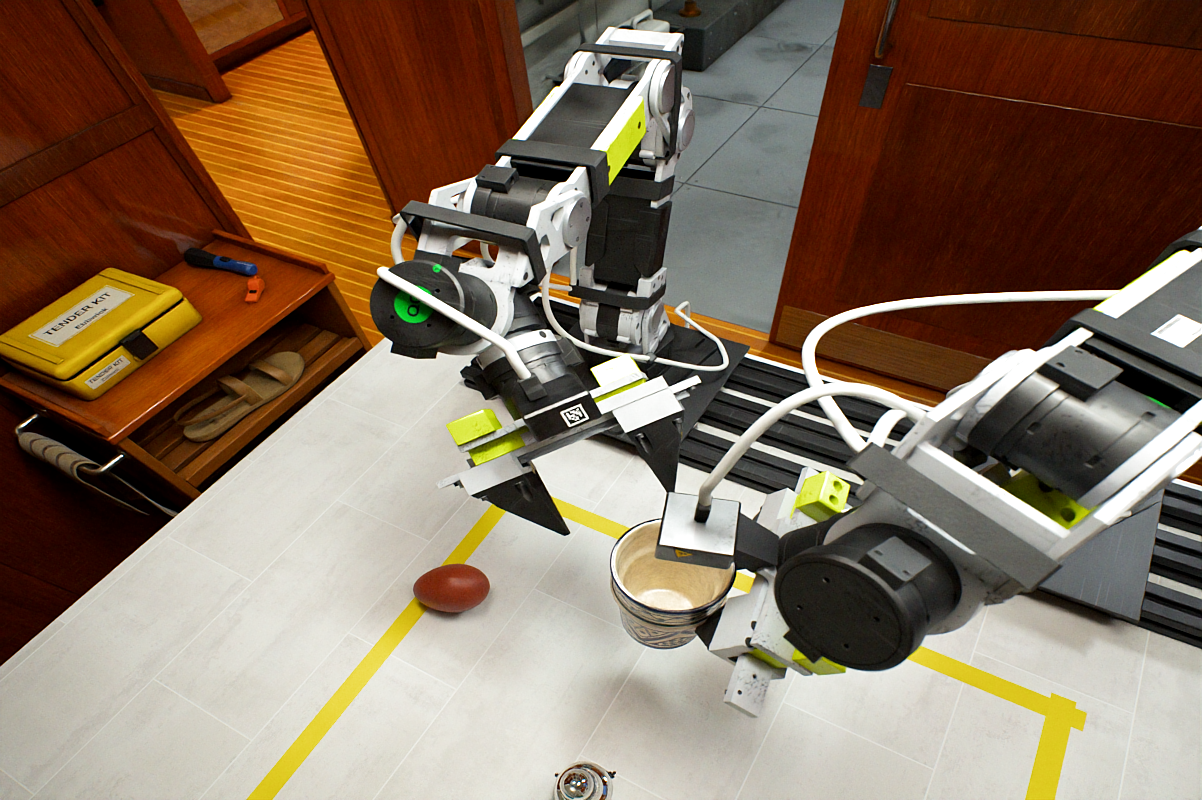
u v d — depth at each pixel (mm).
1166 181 1143
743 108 2797
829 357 1872
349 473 896
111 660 753
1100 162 1164
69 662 754
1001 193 1284
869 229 1478
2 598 1285
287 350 1390
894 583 272
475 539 823
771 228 2284
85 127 1060
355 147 2775
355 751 679
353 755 677
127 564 829
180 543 843
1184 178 1127
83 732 706
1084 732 653
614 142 517
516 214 479
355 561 814
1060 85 1102
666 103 575
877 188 1390
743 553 396
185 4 2982
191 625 774
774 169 2504
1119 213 1218
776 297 2068
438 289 417
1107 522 256
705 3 3022
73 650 763
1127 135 1113
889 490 296
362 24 1712
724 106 2817
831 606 295
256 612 779
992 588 295
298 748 684
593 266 746
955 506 285
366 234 2392
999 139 1207
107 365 1057
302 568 812
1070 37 1044
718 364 922
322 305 1329
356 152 2750
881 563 274
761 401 934
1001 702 674
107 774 679
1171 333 322
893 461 298
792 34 3207
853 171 1388
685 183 2488
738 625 406
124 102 1090
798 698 687
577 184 496
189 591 801
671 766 655
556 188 476
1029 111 1149
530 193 477
